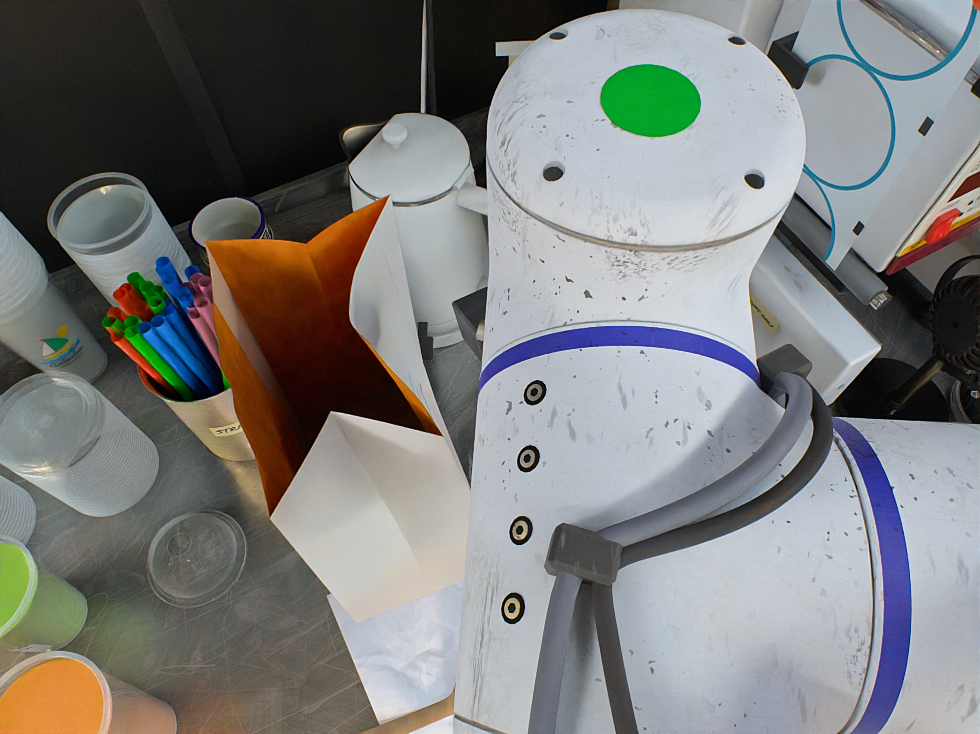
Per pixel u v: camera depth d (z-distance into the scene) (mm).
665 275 207
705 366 212
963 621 179
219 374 695
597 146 205
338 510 503
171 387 657
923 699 183
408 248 704
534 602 187
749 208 198
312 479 457
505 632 190
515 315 236
